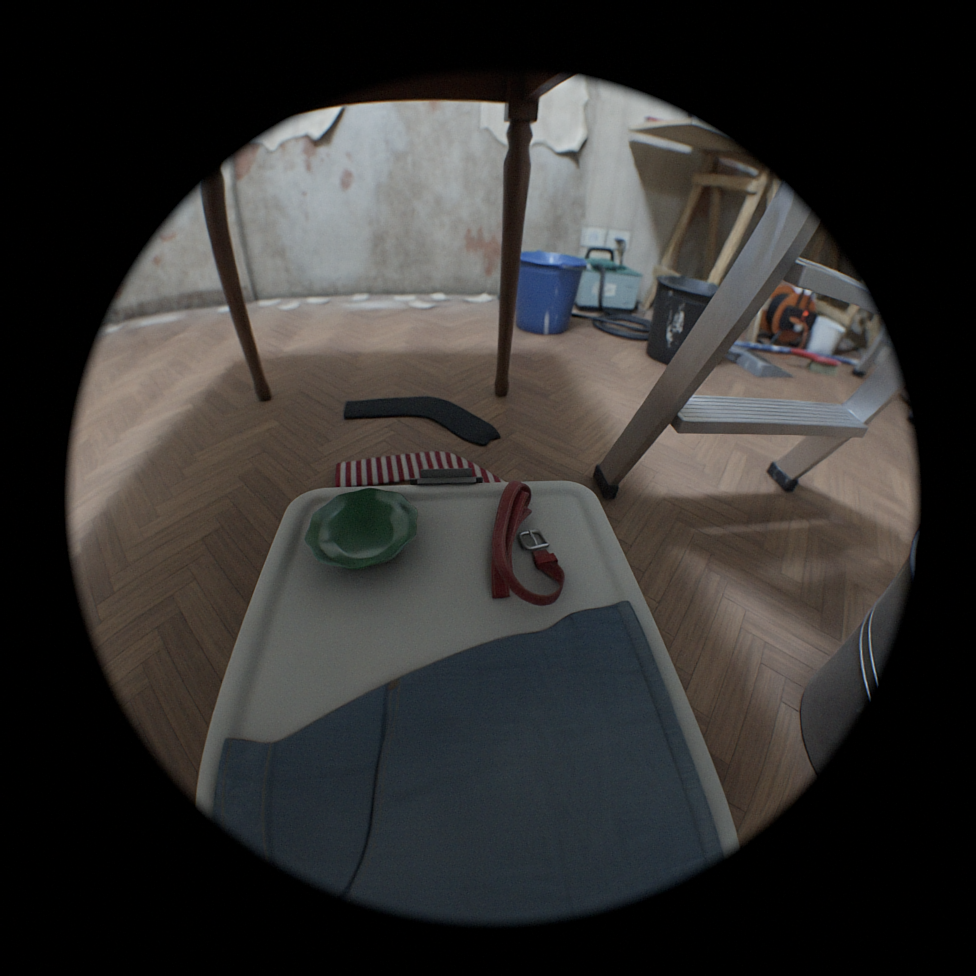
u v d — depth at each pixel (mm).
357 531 408
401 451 798
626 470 652
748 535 660
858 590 568
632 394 1069
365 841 207
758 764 376
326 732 257
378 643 318
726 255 1308
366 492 431
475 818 218
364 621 333
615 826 217
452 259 1717
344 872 191
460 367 1144
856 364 1573
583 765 243
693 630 512
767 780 360
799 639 500
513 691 283
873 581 582
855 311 1466
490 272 1775
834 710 346
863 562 617
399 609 344
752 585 574
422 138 1368
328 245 1604
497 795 229
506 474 757
